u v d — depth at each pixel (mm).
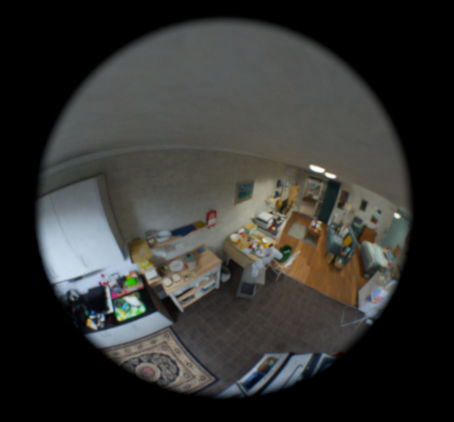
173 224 1350
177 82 109
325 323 872
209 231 1869
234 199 2051
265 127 359
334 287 1543
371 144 105
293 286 1892
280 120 256
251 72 87
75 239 344
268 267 2469
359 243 2767
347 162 423
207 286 1697
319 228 3309
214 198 1703
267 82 103
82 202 375
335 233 2944
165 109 212
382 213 1878
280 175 3358
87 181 378
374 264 1163
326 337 595
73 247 324
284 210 4403
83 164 436
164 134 523
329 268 2120
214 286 1858
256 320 1321
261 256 1569
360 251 2334
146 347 591
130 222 944
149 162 916
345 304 1007
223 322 1305
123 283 872
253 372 412
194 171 1319
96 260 495
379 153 103
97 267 499
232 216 2184
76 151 235
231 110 246
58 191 199
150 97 135
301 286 1848
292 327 1060
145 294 906
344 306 979
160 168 1020
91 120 105
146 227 1097
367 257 1620
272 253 1267
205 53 52
